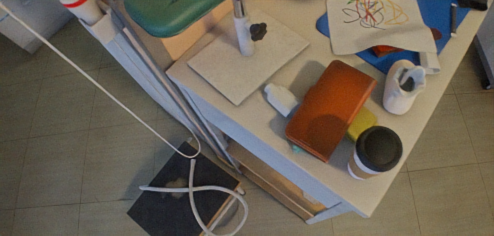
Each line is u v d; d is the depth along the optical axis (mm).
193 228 1007
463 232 1201
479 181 1276
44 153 1353
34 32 293
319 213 745
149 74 755
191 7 260
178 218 1019
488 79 1383
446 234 1201
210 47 484
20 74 1528
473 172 1291
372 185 414
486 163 1304
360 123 433
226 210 1172
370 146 319
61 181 1303
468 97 1425
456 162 1308
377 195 409
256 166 902
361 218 1234
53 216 1246
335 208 520
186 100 608
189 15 262
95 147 1359
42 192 1285
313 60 485
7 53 1589
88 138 1376
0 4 247
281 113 452
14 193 1284
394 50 479
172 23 256
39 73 1524
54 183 1300
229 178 1065
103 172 1315
